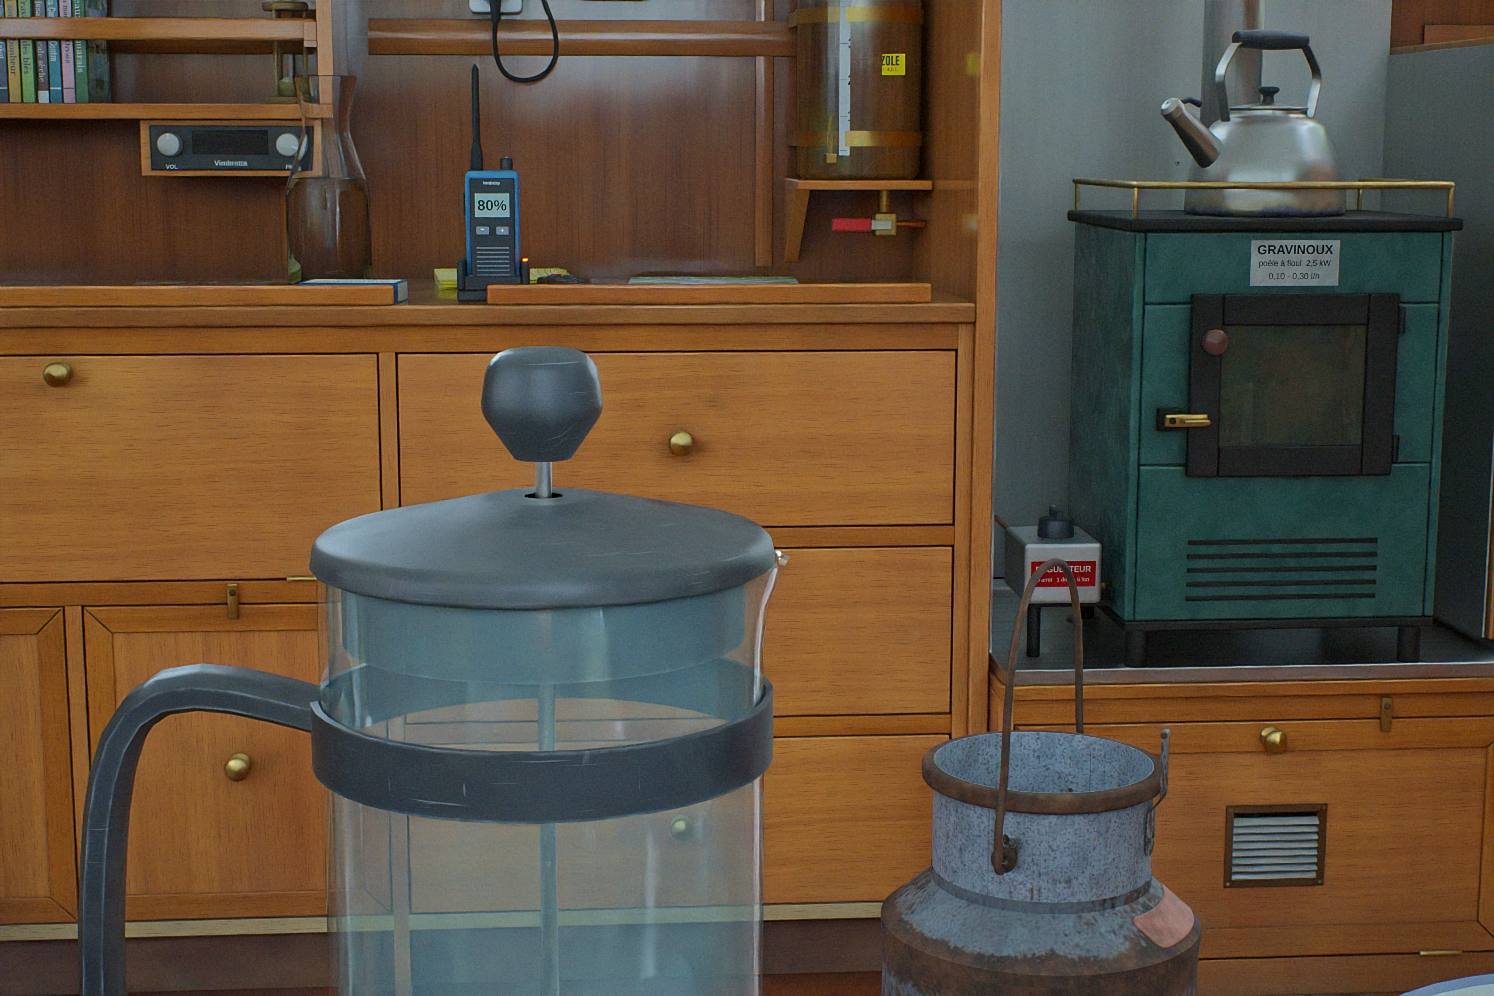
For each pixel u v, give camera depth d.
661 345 2.418
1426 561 2.490
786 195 2.832
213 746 2.454
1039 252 2.889
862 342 2.435
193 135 2.627
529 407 0.444
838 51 2.678
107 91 2.736
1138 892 1.880
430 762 0.422
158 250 2.809
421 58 2.797
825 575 2.475
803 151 2.735
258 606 2.429
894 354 2.441
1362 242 2.422
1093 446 2.608
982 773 2.012
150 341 2.372
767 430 2.443
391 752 0.426
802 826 2.520
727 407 2.435
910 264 2.890
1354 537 2.476
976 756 2.006
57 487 2.390
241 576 2.422
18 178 2.781
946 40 2.604
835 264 2.882
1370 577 2.485
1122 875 1.861
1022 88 2.853
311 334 2.385
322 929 2.495
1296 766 2.498
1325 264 2.422
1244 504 2.460
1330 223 2.408
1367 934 2.534
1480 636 2.643
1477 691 2.486
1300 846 2.513
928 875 1.946
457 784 0.421
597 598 0.416
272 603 2.436
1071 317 2.907
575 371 0.447
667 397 2.428
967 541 2.482
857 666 2.495
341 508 2.419
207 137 2.629
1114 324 2.499
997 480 2.934
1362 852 2.521
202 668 0.460
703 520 0.458
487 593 0.414
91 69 2.644
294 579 2.422
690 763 0.431
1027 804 1.822
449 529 0.439
